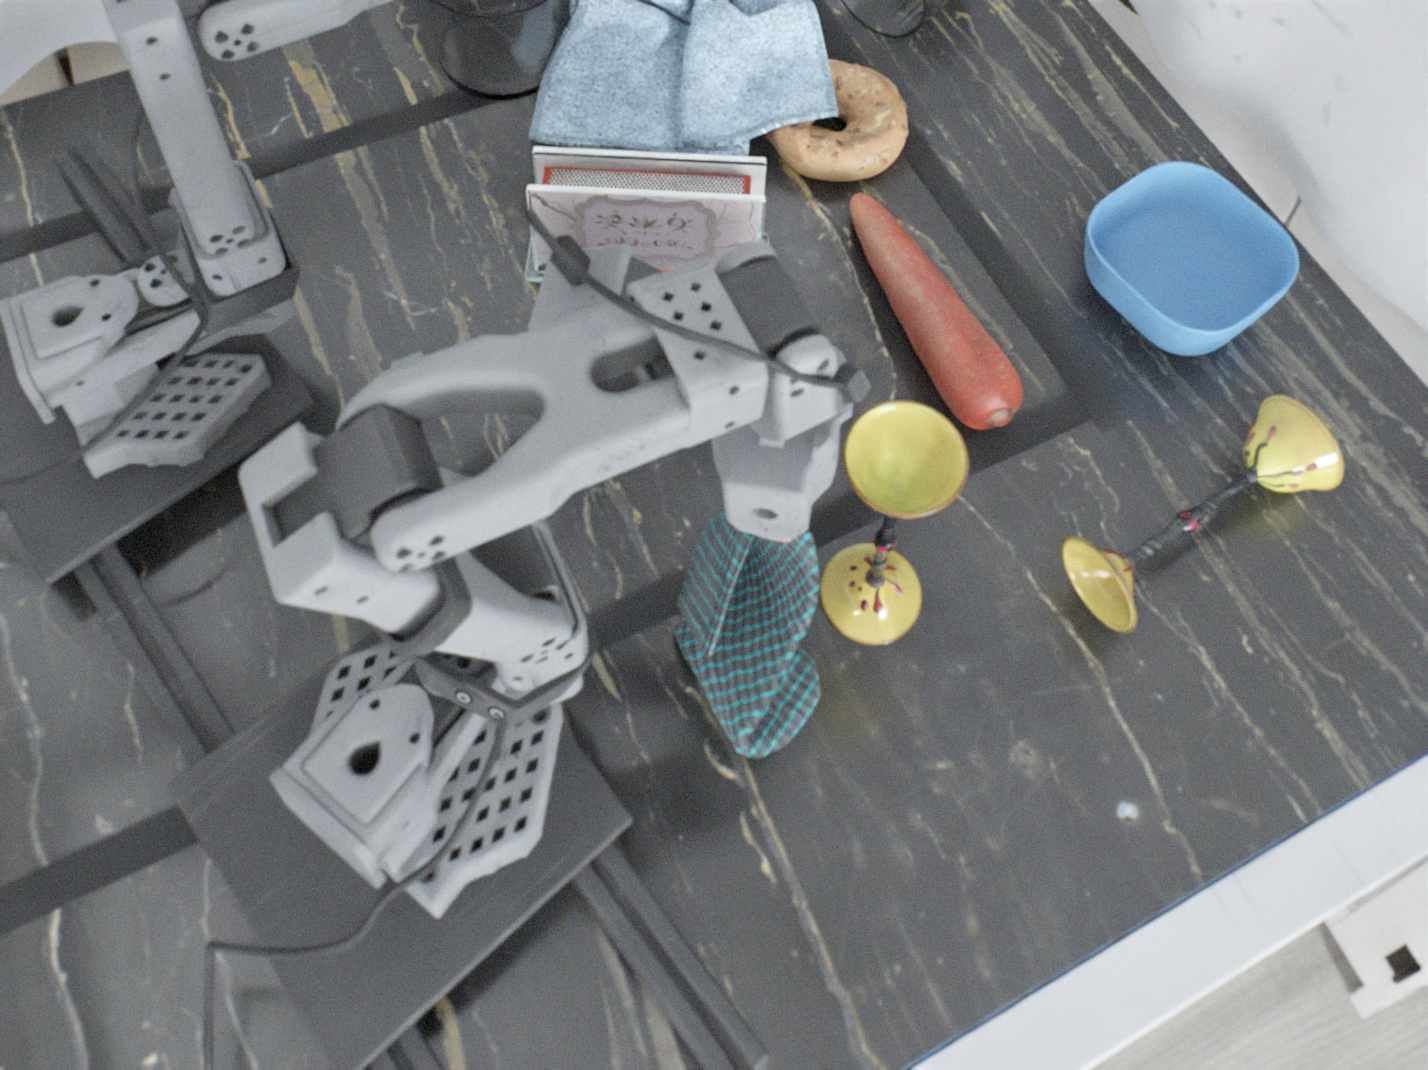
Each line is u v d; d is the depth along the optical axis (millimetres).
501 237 834
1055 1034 597
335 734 561
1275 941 623
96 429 698
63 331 669
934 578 715
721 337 484
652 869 625
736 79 889
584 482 472
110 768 641
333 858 598
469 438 751
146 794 635
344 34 931
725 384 475
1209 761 666
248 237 655
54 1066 571
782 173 875
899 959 608
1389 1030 1333
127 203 812
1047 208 868
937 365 759
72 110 879
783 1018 593
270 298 704
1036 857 636
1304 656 700
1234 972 615
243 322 724
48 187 841
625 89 905
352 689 625
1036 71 941
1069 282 834
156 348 694
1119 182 884
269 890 590
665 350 480
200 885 613
